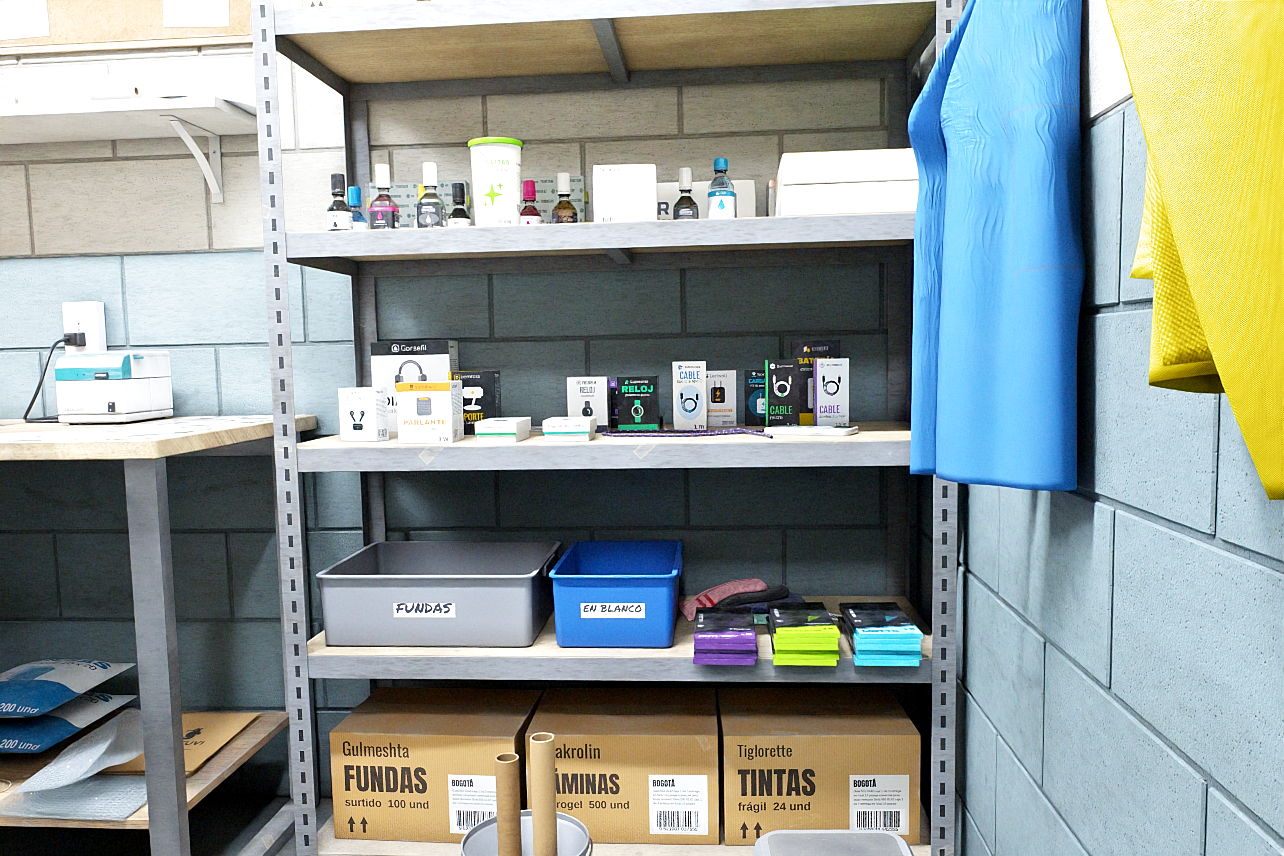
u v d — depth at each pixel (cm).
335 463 162.3
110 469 210.1
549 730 171.1
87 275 206.6
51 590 213.8
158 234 204.5
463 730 171.9
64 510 211.8
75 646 214.5
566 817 158.1
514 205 162.7
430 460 160.9
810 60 187.5
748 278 195.0
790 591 200.0
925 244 118.3
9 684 184.9
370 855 168.4
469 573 196.5
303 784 167.8
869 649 153.7
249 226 202.7
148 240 204.8
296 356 204.4
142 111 180.9
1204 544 80.5
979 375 110.0
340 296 202.4
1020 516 128.8
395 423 193.0
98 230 205.5
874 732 167.2
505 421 163.5
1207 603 79.7
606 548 193.9
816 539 198.6
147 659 152.5
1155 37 57.7
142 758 178.9
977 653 151.2
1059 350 102.1
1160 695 88.6
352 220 167.7
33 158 205.3
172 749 153.6
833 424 177.1
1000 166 107.8
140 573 151.3
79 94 203.2
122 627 213.2
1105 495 100.5
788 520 198.8
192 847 192.1
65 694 185.9
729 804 168.1
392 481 205.0
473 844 153.4
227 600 210.6
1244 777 74.5
